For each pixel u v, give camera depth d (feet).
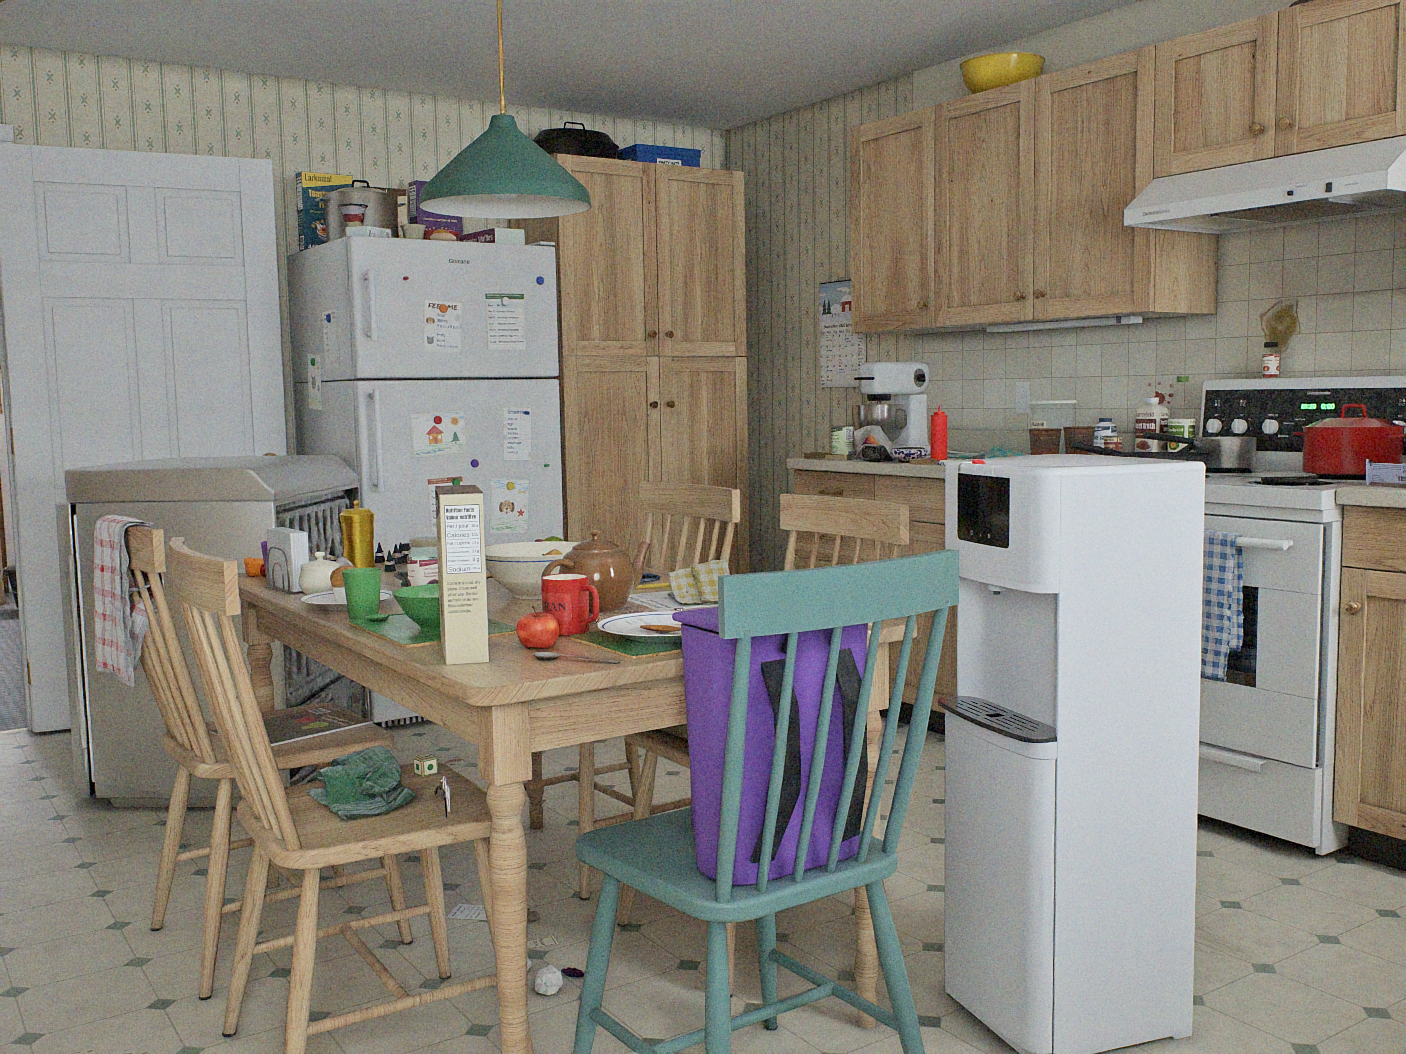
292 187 16.192
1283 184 10.739
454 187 7.933
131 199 14.800
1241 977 8.294
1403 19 10.247
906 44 14.996
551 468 15.631
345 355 14.495
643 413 17.614
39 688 14.814
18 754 14.066
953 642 13.684
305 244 15.743
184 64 15.342
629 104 17.861
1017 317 13.794
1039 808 7.081
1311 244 12.098
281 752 8.529
